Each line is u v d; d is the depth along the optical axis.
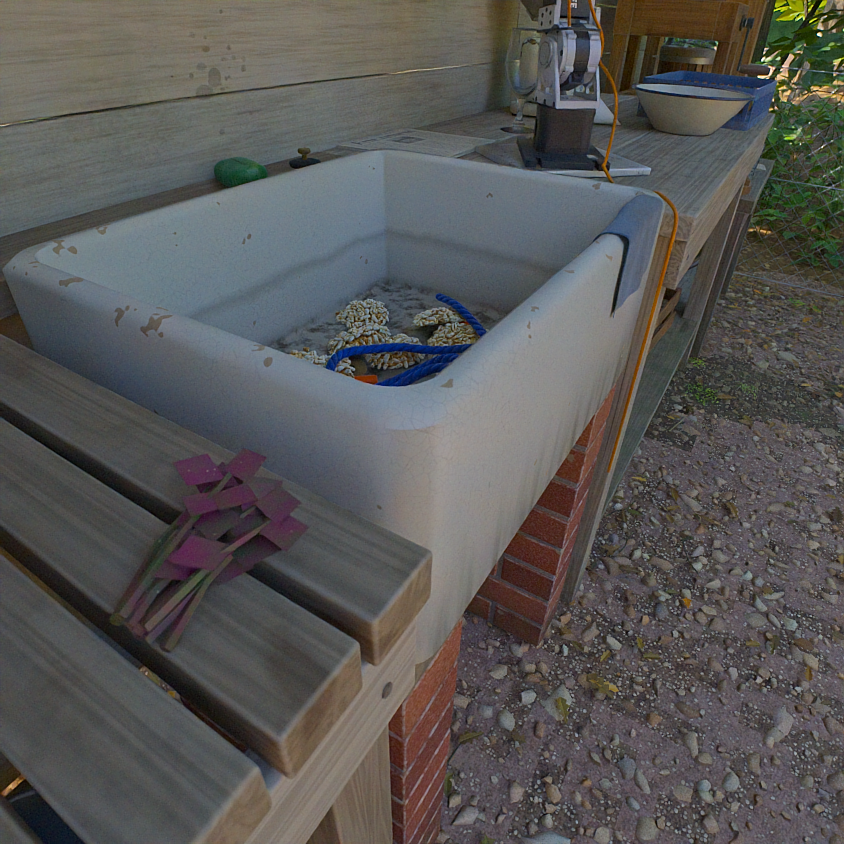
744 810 0.928
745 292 2.688
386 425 0.311
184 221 0.612
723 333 2.363
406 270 0.957
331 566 0.254
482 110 1.409
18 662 0.211
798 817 0.916
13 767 0.839
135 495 0.303
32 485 0.290
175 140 0.745
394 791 0.589
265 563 0.257
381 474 0.332
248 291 0.726
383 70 1.049
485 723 1.047
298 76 0.885
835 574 1.341
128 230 0.563
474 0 1.221
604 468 1.028
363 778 0.371
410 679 0.317
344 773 0.274
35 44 0.570
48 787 0.177
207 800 0.176
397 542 0.266
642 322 0.858
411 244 0.926
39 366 0.385
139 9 0.647
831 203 2.948
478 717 1.056
